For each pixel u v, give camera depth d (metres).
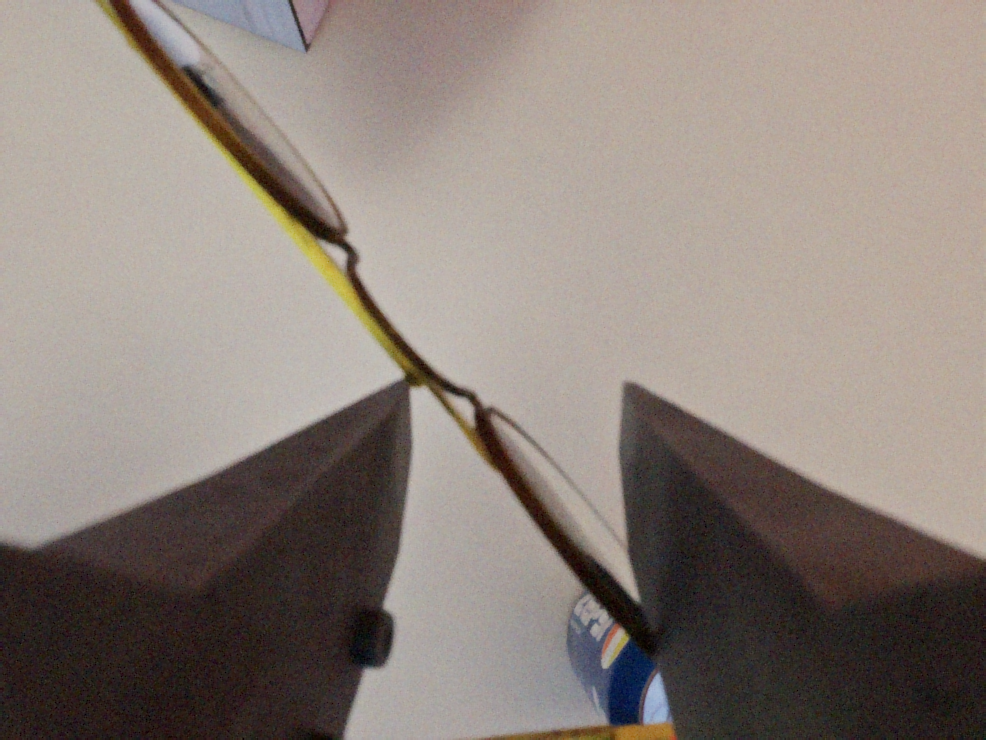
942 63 0.413
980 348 0.401
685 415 0.091
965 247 0.405
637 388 0.102
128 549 0.059
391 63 0.400
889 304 0.401
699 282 0.398
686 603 0.078
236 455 0.381
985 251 0.405
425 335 0.390
